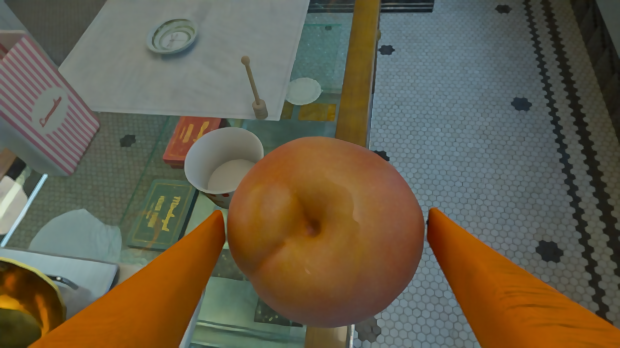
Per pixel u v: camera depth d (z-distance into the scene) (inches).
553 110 66.20
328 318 5.17
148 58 26.78
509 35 77.69
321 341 15.37
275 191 5.28
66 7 104.63
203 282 4.88
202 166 19.61
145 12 30.03
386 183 5.20
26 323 14.38
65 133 21.07
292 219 5.23
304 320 5.33
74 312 14.46
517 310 3.32
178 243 4.77
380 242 4.79
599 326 3.01
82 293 14.84
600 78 67.55
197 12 29.16
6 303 14.82
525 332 3.11
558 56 72.94
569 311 3.20
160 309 3.68
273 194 5.27
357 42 25.06
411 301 51.77
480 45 77.12
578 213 55.66
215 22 28.17
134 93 24.94
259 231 5.16
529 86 69.77
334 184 5.04
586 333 2.94
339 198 4.96
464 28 80.48
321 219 5.30
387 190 5.11
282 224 5.16
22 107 18.38
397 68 76.39
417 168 63.12
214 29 27.71
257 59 25.31
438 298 51.57
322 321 5.26
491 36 78.17
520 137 64.00
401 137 66.97
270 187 5.32
